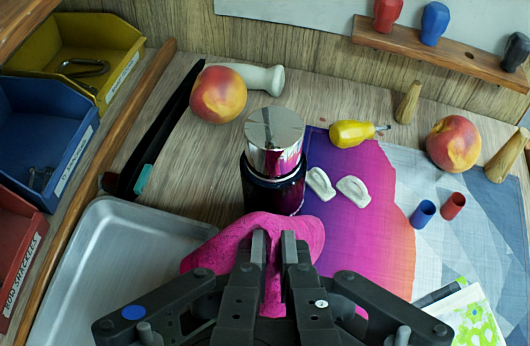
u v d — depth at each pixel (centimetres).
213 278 15.3
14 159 44.4
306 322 12.0
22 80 43.7
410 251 40.4
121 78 51.9
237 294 13.5
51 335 32.5
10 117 48.7
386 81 54.7
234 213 42.4
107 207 40.0
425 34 41.8
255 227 20.0
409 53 42.8
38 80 43.3
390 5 39.3
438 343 11.3
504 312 36.1
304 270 15.8
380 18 41.2
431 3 39.0
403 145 49.2
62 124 48.1
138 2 51.7
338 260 39.6
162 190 43.6
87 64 54.9
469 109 54.3
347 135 45.3
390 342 12.5
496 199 44.9
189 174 45.0
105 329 11.6
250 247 19.0
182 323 15.3
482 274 38.9
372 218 42.6
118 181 40.2
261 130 29.0
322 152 47.5
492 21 40.4
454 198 42.3
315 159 46.8
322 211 42.9
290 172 30.8
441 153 43.1
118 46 56.8
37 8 17.2
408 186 45.3
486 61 42.7
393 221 42.5
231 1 48.3
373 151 48.0
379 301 13.8
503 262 39.7
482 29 41.9
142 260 38.5
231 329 11.3
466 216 43.2
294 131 28.9
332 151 47.7
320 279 16.3
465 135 41.4
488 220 43.0
